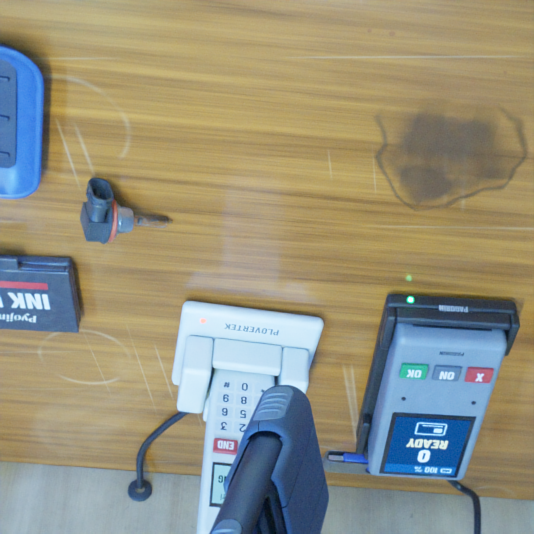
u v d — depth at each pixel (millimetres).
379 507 929
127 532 889
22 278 698
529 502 947
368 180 642
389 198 654
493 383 733
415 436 775
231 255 700
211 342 744
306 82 585
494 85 582
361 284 720
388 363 742
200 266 710
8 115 603
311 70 578
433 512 931
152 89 592
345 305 738
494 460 897
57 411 857
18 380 824
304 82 585
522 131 608
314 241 687
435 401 747
